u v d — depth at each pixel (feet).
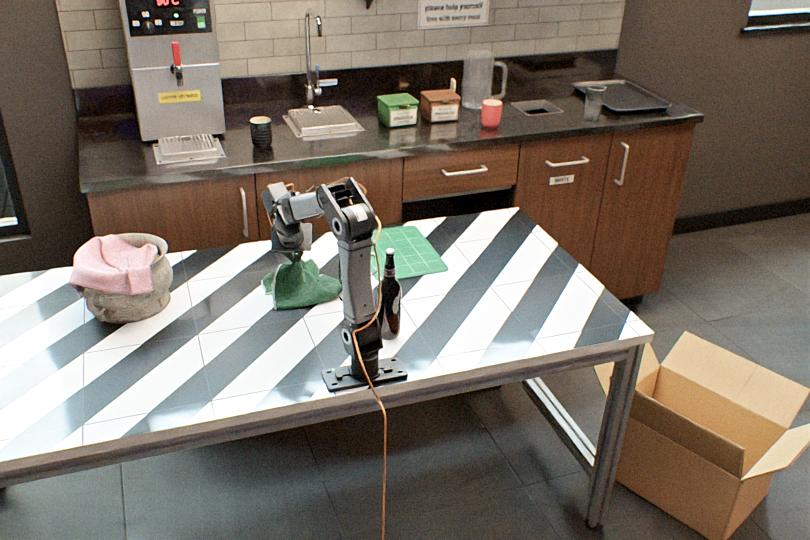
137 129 8.646
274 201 6.116
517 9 10.201
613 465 7.205
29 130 8.865
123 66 8.857
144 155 7.991
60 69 8.665
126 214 7.704
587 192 9.609
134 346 6.093
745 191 13.359
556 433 7.982
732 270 12.228
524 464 8.399
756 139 12.852
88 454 5.179
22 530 7.461
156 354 6.010
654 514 7.831
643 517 7.793
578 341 6.302
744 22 11.603
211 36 7.939
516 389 9.512
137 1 7.531
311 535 7.499
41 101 8.759
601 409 9.225
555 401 8.185
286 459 8.377
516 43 10.438
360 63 9.817
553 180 9.334
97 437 5.194
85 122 8.800
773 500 8.036
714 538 7.500
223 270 7.148
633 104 9.831
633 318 6.619
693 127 9.689
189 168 7.726
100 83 8.861
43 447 5.100
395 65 9.974
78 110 8.890
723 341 10.517
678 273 12.104
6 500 7.780
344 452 8.493
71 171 9.252
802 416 9.204
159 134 8.243
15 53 8.431
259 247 7.548
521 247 7.682
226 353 6.043
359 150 8.261
